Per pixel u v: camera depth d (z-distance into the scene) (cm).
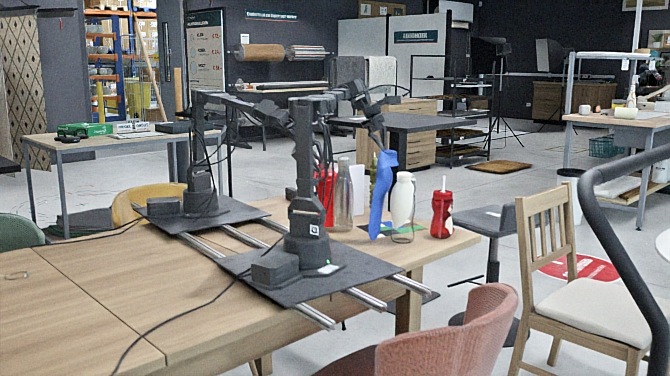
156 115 1057.3
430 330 114.4
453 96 682.8
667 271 361.0
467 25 1292.0
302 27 978.8
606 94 1112.1
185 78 854.5
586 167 716.7
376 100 640.2
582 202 90.0
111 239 182.9
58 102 721.1
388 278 148.7
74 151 332.4
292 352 261.8
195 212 200.1
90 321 125.0
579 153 825.3
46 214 493.5
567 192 231.2
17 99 607.7
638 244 415.0
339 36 1037.3
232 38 885.5
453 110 685.8
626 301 208.5
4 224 196.0
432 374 116.8
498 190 588.5
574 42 1189.5
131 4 1655.4
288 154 809.2
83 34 728.5
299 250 146.3
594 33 1156.6
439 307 309.8
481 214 275.6
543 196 216.7
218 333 120.2
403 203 174.8
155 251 171.6
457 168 707.5
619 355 186.7
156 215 197.9
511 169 679.5
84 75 737.9
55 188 593.9
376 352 118.6
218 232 190.5
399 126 269.5
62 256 166.7
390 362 117.3
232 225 198.6
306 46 944.4
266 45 886.8
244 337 130.7
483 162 749.5
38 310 130.2
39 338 117.0
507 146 889.6
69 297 137.6
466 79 692.9
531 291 209.0
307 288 137.3
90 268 157.2
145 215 197.8
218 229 193.9
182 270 156.2
